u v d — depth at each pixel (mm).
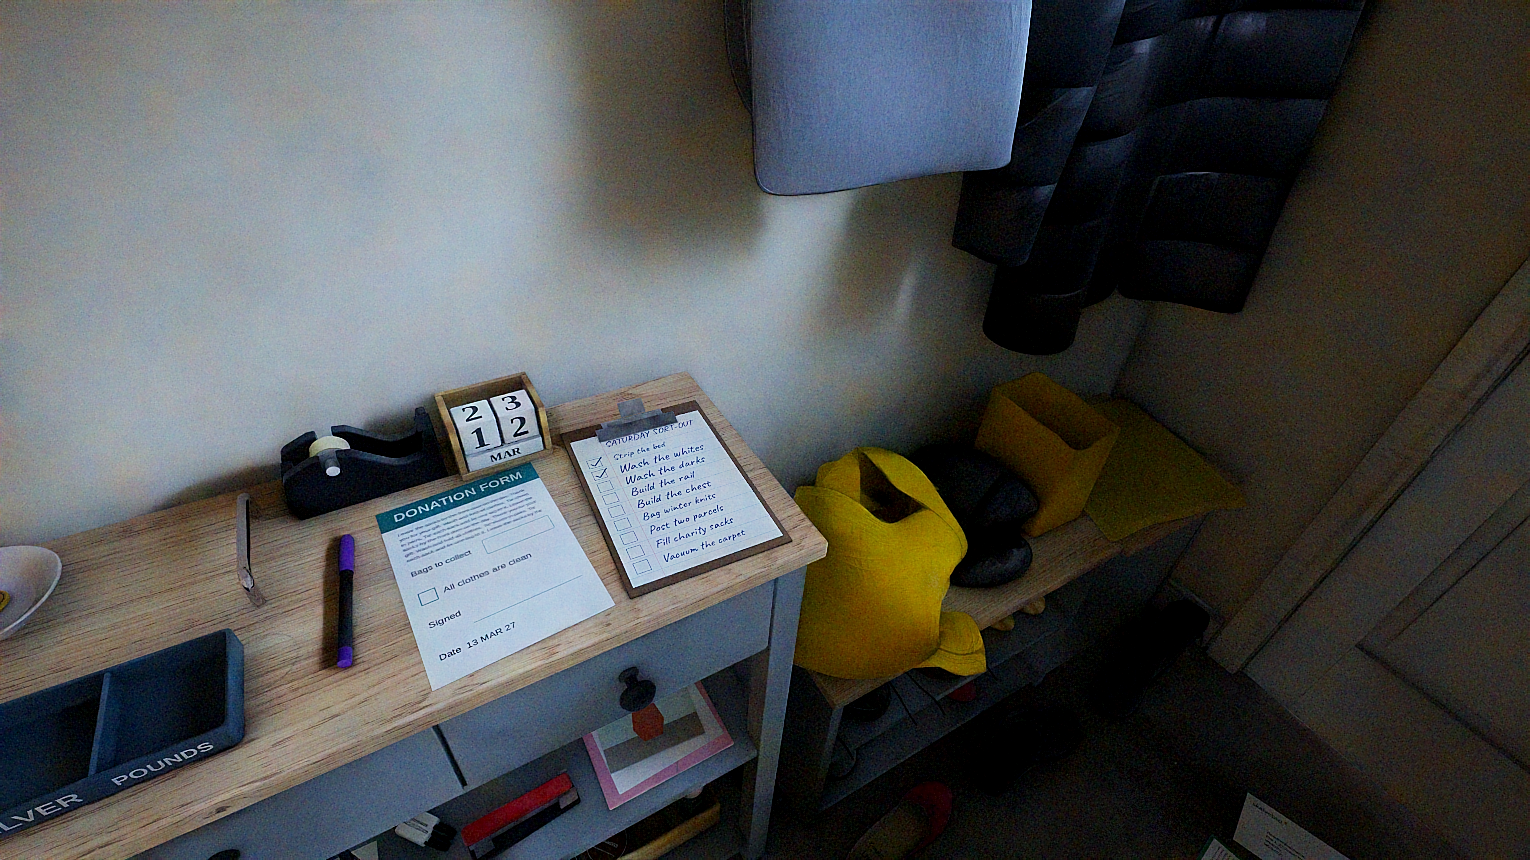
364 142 569
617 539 635
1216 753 1345
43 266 512
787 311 918
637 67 644
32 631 533
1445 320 1034
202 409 623
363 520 639
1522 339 956
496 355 740
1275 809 1268
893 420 1192
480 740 577
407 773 553
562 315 753
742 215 796
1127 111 823
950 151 675
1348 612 1265
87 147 487
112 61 469
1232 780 1305
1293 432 1260
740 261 832
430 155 599
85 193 500
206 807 446
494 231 664
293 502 618
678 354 866
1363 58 1032
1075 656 1497
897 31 603
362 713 498
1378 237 1076
